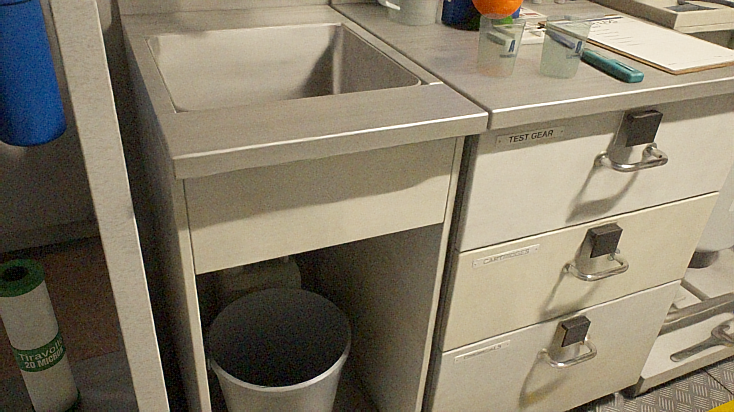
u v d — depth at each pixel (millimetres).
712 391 1566
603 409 1496
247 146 661
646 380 1466
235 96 1106
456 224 935
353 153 778
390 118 747
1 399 879
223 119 718
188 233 737
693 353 1531
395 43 1024
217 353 1198
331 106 770
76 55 563
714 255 1856
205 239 751
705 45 1098
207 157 645
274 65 1107
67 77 570
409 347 1119
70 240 1221
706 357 1547
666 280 1263
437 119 753
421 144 817
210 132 685
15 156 1094
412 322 1087
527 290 1071
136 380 796
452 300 997
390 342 1203
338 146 708
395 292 1135
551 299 1118
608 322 1252
